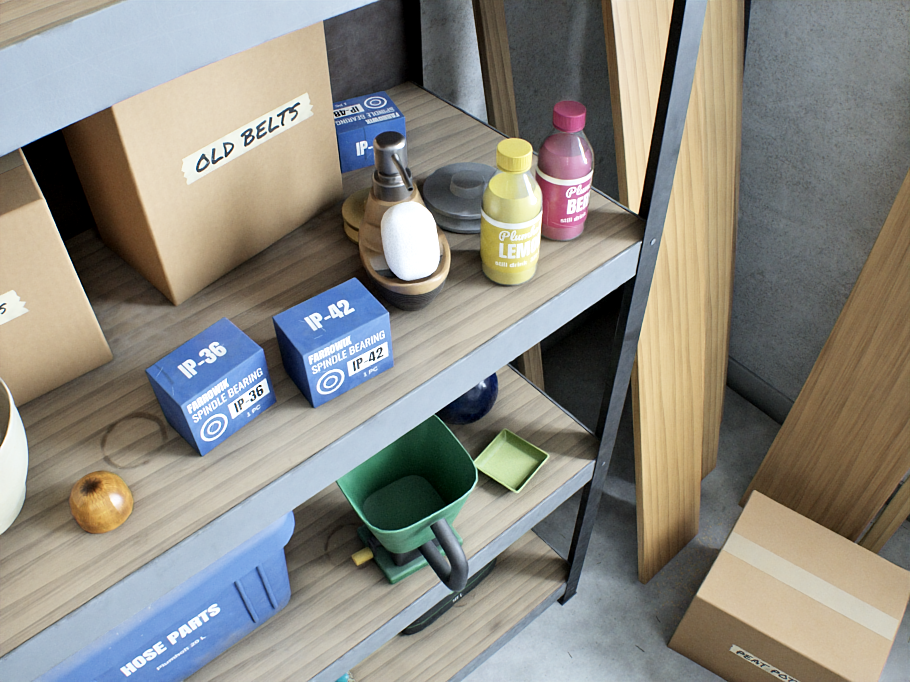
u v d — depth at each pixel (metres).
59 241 0.676
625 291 1.030
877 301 1.313
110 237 0.887
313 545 1.133
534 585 1.536
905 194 1.201
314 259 0.895
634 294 0.967
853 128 1.380
